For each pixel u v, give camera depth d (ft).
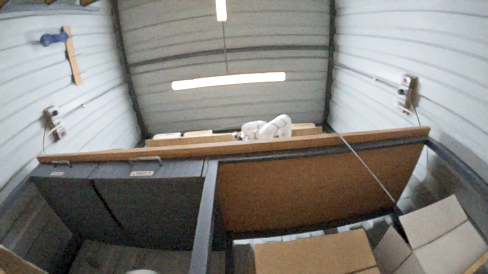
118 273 2.855
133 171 2.295
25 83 2.346
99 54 4.796
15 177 2.084
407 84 2.952
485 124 1.421
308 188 2.923
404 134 2.497
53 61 3.104
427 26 2.221
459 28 1.555
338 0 5.067
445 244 1.201
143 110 7.368
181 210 2.453
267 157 2.418
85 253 3.121
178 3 5.461
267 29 6.078
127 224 2.657
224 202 3.008
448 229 1.319
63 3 2.966
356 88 5.132
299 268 1.417
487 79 1.280
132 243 2.961
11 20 1.637
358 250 1.467
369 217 3.305
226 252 2.995
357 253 1.446
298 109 7.498
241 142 2.523
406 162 2.791
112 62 5.581
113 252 3.311
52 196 2.410
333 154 2.435
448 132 2.191
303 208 3.164
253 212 3.153
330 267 1.389
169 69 6.580
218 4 5.236
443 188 2.308
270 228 3.414
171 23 5.780
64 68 3.452
